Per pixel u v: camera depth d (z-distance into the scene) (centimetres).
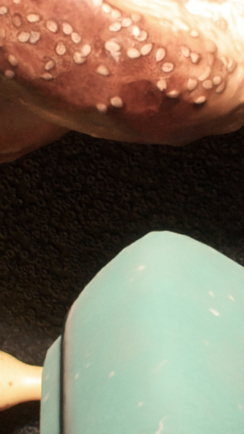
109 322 5.3
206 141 28.6
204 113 22.3
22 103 22.1
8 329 33.3
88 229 30.8
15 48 20.7
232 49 21.9
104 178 29.9
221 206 29.3
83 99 21.3
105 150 29.5
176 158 29.0
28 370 32.6
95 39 20.5
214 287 5.7
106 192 30.1
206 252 6.1
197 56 21.2
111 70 20.8
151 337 5.0
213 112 22.4
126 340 5.1
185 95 21.6
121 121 21.8
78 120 22.0
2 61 21.1
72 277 31.7
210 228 29.7
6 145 25.7
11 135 25.4
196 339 5.1
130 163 29.5
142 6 21.1
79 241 31.1
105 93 21.1
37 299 32.5
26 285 32.3
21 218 31.3
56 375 5.7
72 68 20.8
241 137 28.2
